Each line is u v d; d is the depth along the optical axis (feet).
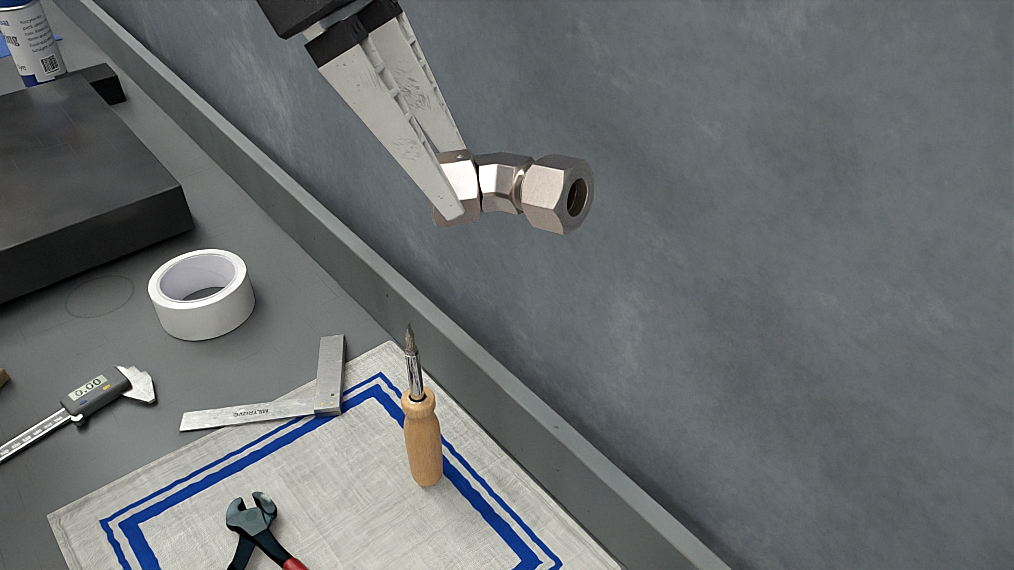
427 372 2.587
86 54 4.610
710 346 1.725
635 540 1.930
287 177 3.037
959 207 1.153
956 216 1.162
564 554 2.068
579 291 2.047
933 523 1.437
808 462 1.632
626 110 1.625
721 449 1.848
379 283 2.596
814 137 1.297
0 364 2.651
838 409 1.505
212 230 3.226
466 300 2.609
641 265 1.798
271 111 3.358
